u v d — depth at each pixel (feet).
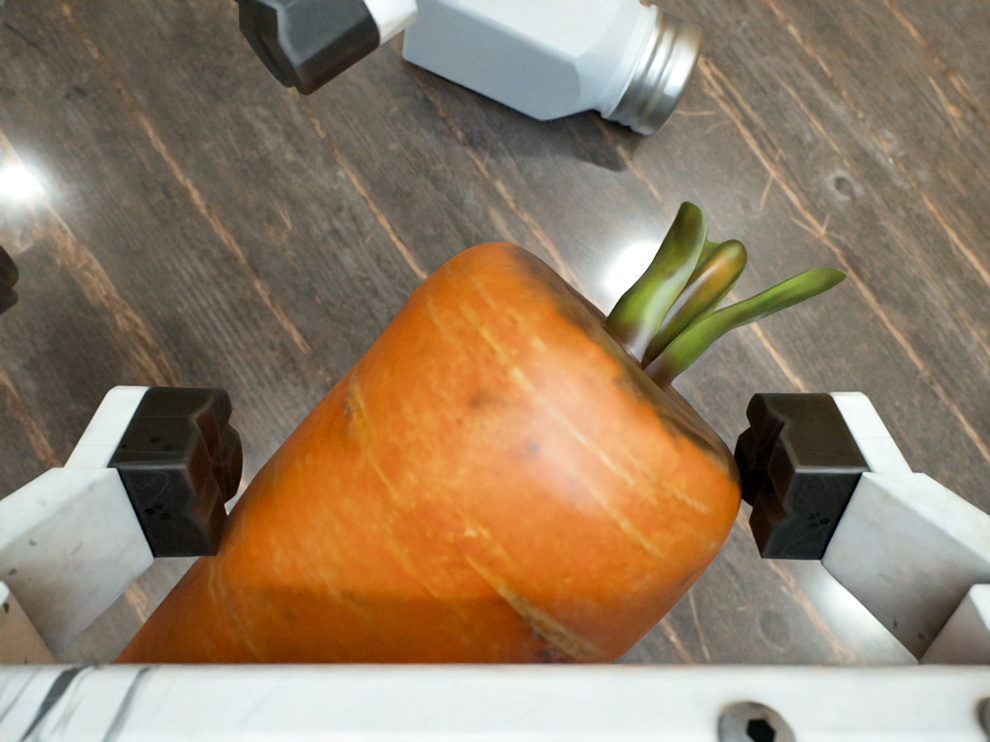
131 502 0.316
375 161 0.917
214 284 0.870
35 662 0.268
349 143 0.917
